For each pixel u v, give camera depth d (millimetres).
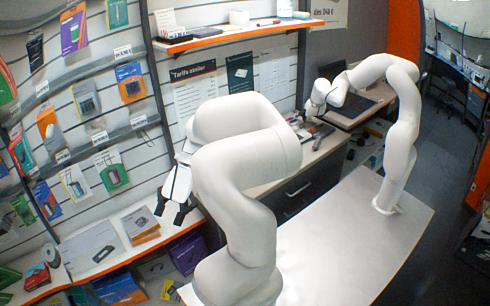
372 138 2089
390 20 1886
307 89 1562
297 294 731
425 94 3925
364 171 1196
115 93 832
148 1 751
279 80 1327
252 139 381
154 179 1103
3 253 628
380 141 2047
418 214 935
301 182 1162
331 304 684
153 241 910
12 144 470
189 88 1020
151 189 1114
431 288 1159
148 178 1080
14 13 420
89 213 944
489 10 2133
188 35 757
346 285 734
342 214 992
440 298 1041
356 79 909
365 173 1184
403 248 812
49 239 810
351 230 923
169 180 750
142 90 828
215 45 1006
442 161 2386
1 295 531
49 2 465
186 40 761
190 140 740
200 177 347
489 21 2166
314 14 1310
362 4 1557
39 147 687
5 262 645
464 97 3149
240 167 361
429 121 3126
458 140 2703
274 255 424
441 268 1281
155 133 1011
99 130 848
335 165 1329
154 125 993
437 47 3332
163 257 1092
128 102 815
